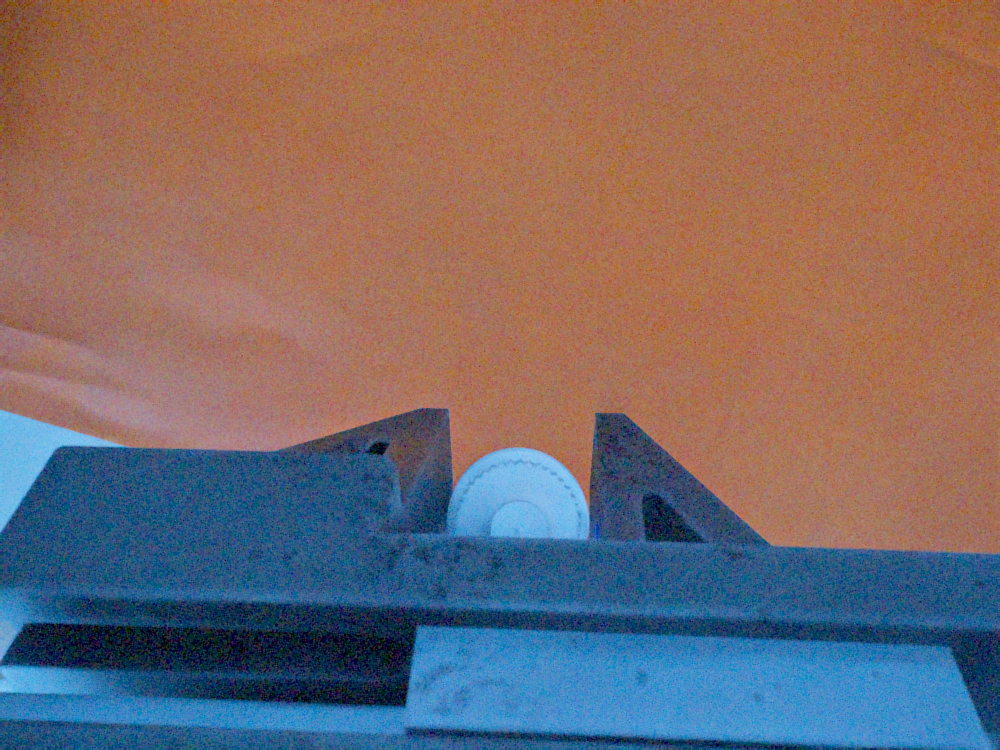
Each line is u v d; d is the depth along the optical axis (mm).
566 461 274
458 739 57
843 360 257
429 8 208
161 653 74
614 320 250
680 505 107
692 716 61
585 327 251
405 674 71
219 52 213
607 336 252
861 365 258
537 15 209
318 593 66
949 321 251
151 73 215
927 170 229
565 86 218
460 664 64
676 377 259
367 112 220
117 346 252
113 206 231
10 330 249
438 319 249
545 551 69
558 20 210
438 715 61
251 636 74
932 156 227
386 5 208
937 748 59
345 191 230
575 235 237
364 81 216
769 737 59
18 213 232
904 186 230
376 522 72
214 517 72
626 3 208
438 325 250
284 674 72
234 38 211
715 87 218
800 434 270
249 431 267
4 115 219
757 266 242
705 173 229
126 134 222
